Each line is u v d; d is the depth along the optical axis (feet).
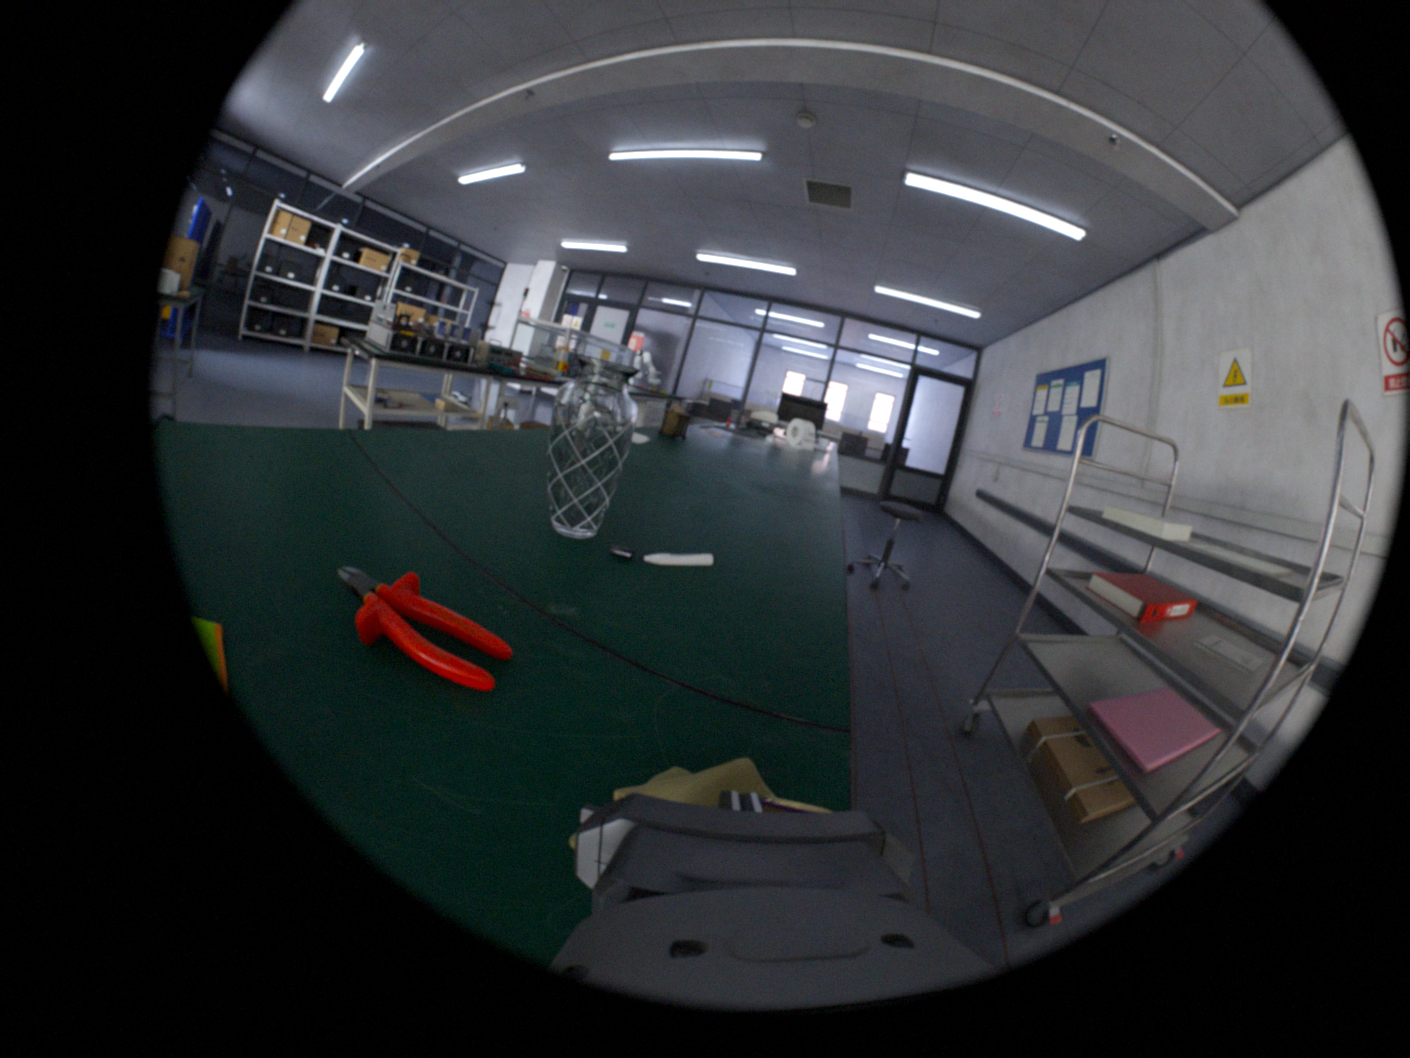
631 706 0.634
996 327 13.270
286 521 0.396
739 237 11.838
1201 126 1.778
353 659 0.282
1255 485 2.091
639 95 5.363
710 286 18.884
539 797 0.285
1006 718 2.440
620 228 12.849
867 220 8.749
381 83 2.995
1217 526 2.671
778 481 3.891
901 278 11.785
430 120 5.192
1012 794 1.693
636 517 1.871
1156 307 5.027
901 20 2.938
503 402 6.443
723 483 3.194
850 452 17.442
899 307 14.728
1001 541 10.057
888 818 1.666
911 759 2.464
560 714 0.521
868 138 5.678
